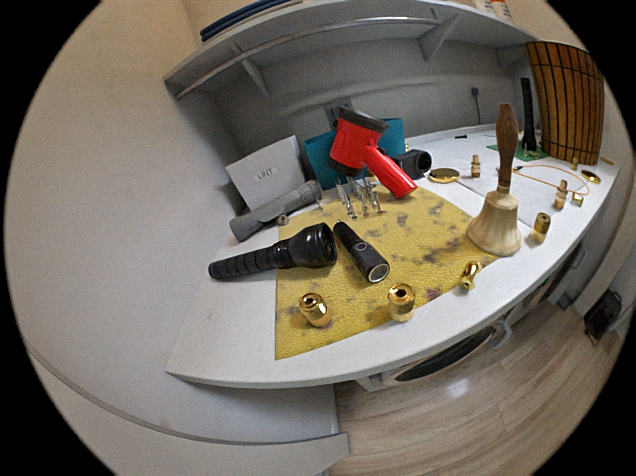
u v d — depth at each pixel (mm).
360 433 529
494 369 503
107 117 132
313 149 416
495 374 480
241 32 247
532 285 110
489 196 157
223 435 167
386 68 557
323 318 169
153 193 250
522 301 420
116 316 125
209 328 213
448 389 556
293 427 347
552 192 166
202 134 448
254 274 287
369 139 323
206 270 352
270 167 463
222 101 579
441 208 259
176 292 252
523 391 312
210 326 216
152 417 90
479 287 140
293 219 399
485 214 165
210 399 201
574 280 407
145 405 94
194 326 222
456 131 587
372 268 183
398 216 284
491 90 557
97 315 97
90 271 106
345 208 363
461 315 129
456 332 120
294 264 237
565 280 416
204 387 207
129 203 193
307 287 226
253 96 590
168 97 294
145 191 231
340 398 719
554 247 112
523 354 454
